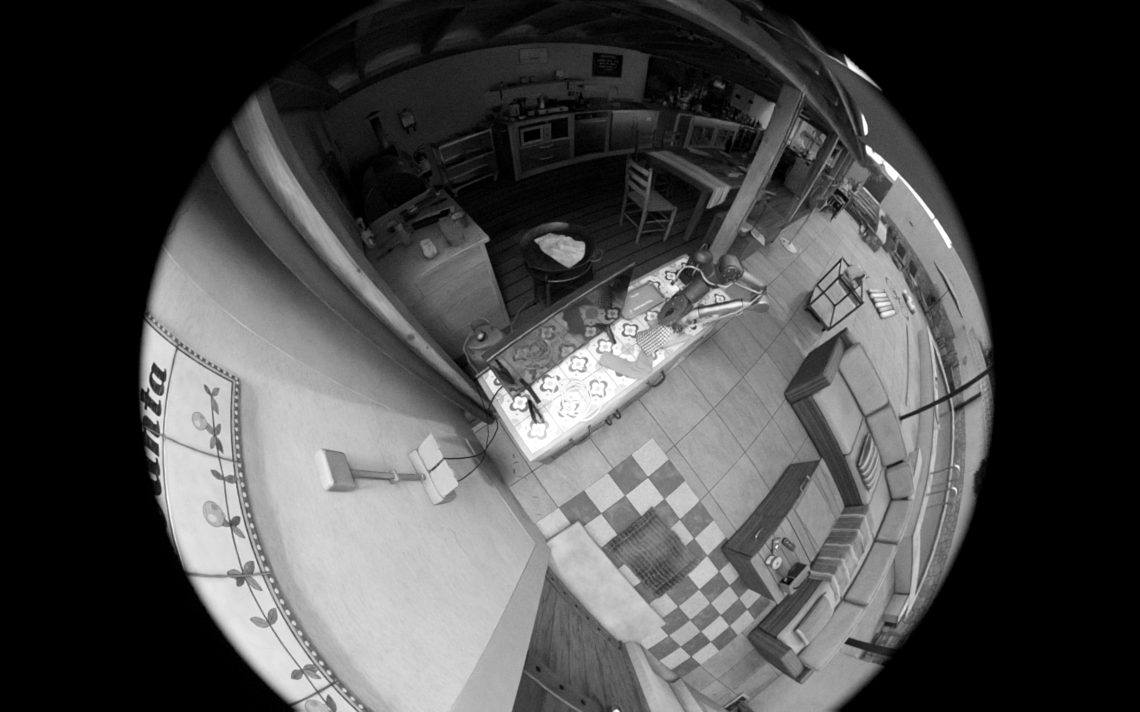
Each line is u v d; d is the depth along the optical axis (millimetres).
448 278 1301
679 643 1171
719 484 1622
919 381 1881
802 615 831
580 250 1311
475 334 1538
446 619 337
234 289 179
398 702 88
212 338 120
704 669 1016
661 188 2873
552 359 926
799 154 3051
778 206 3079
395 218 1361
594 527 1549
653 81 2381
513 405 992
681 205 2729
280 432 251
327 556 213
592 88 2255
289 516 188
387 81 962
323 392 434
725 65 1687
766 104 3141
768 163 1058
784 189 3503
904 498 832
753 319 2113
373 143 1615
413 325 800
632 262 757
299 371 368
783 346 2019
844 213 3911
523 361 781
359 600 207
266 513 148
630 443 1742
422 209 1347
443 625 315
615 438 1755
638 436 1758
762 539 1153
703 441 1735
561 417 977
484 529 854
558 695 368
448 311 1509
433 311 1422
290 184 188
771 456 1671
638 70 2108
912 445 1482
